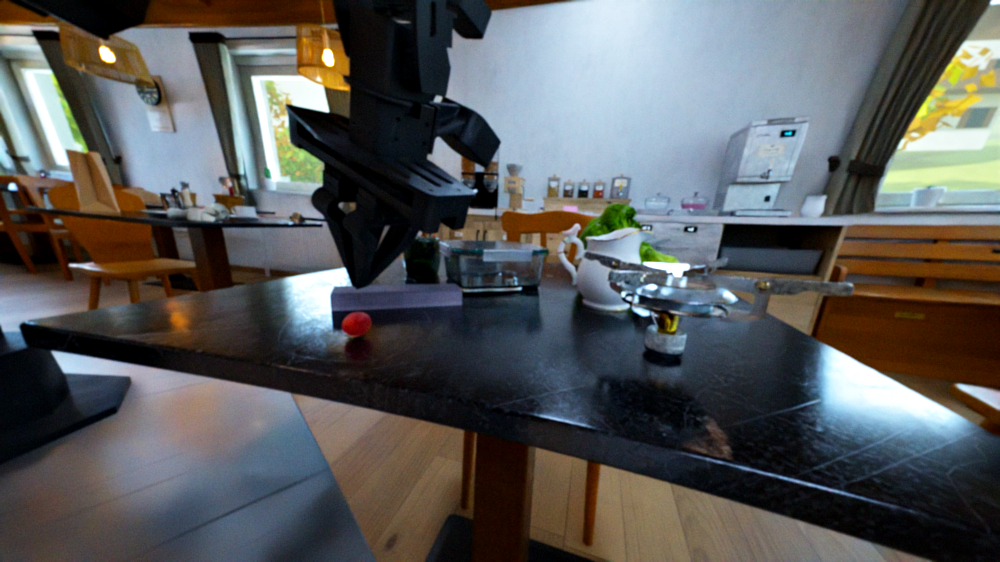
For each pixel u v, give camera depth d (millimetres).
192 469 327
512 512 599
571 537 951
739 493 175
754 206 2314
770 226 2569
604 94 2684
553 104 2800
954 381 2140
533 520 992
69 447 357
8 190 3649
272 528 270
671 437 188
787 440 195
